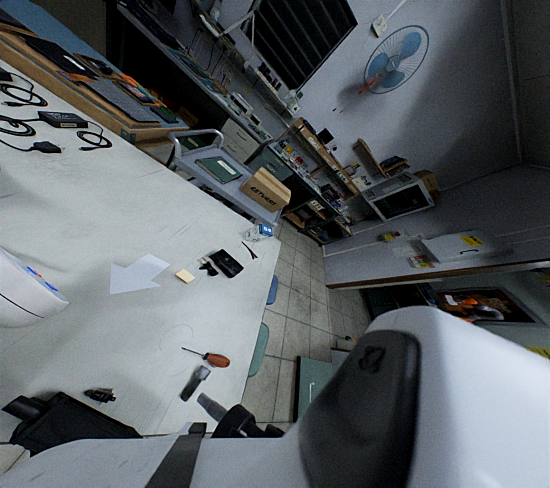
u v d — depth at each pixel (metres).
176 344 0.359
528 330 2.712
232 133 1.643
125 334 0.316
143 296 0.365
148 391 0.297
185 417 0.310
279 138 1.932
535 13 1.066
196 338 0.390
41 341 0.253
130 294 0.352
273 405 1.062
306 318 1.726
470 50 1.291
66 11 1.145
